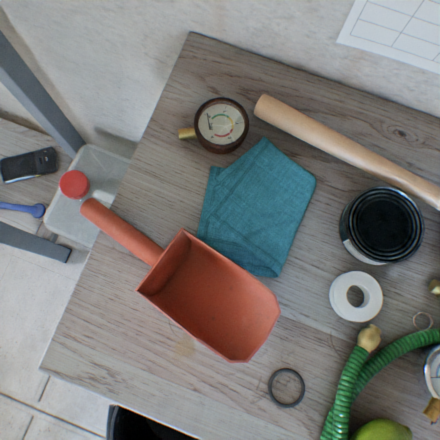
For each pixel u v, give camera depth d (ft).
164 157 1.572
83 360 1.410
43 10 1.987
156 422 3.835
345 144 1.475
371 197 1.441
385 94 1.615
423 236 1.512
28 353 3.976
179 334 1.431
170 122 1.603
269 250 1.451
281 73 1.653
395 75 1.493
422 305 1.458
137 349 1.419
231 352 1.287
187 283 1.437
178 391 1.391
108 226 1.417
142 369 1.405
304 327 1.439
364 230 1.417
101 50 2.143
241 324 1.332
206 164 1.567
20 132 3.845
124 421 3.307
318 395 1.391
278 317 1.446
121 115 2.928
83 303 1.452
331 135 1.484
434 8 1.164
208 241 1.493
